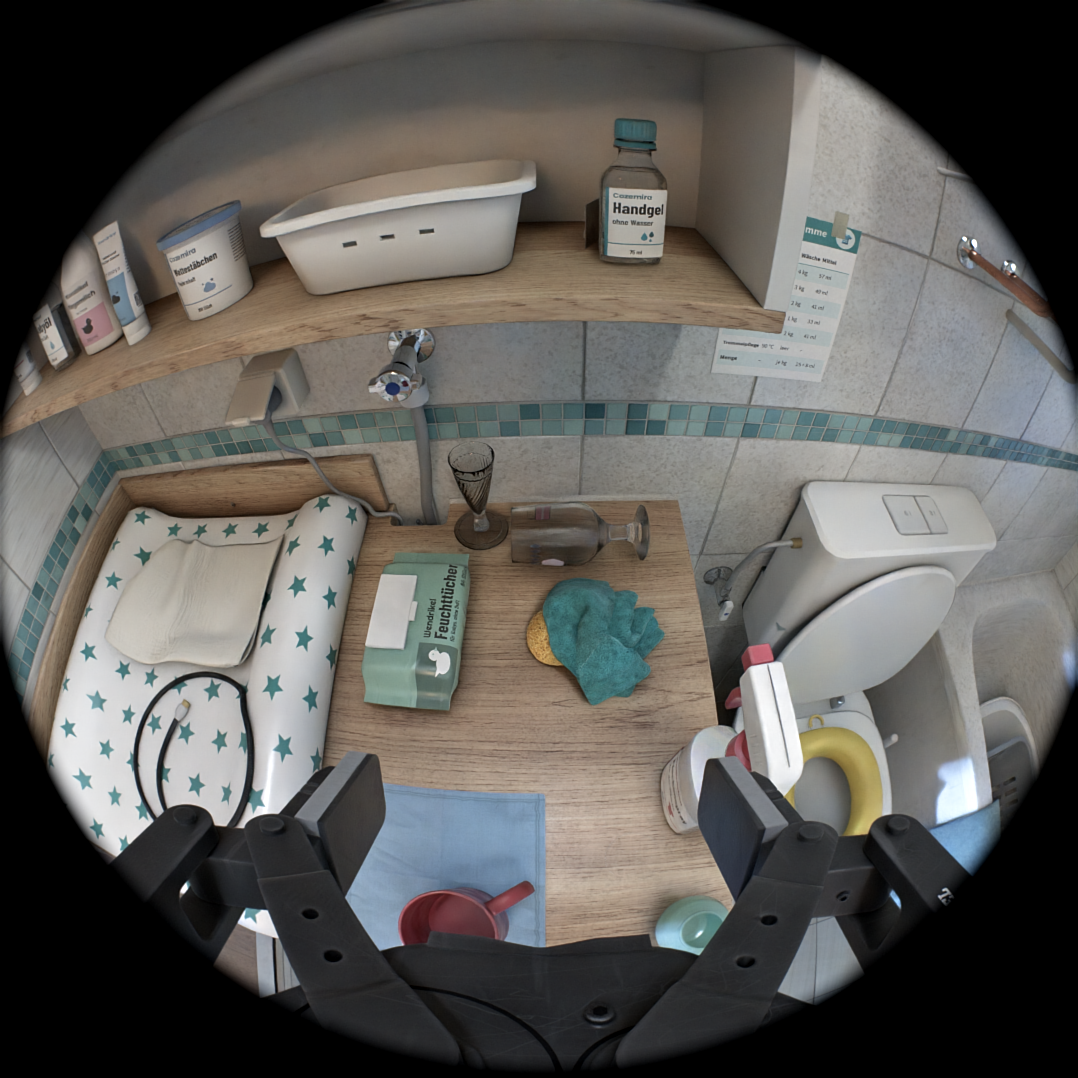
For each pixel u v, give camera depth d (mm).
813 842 66
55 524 471
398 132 311
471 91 285
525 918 366
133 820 355
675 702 512
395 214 256
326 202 321
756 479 669
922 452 609
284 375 480
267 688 443
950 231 333
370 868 394
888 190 321
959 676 783
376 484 650
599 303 283
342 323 287
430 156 335
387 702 497
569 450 633
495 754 482
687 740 484
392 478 668
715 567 832
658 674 535
